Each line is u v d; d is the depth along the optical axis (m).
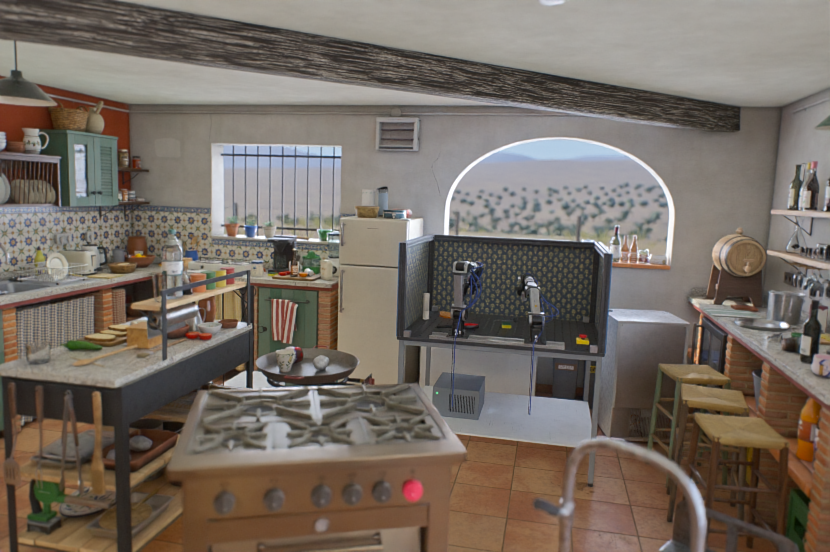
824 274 3.827
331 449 1.960
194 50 2.735
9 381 2.537
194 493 1.821
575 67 3.560
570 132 5.067
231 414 2.231
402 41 3.088
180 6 2.615
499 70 3.585
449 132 5.271
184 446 1.945
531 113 5.104
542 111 5.094
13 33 2.398
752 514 3.006
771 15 2.462
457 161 5.285
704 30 2.708
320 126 5.502
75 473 2.604
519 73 3.660
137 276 5.146
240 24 2.821
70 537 2.648
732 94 4.260
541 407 4.292
